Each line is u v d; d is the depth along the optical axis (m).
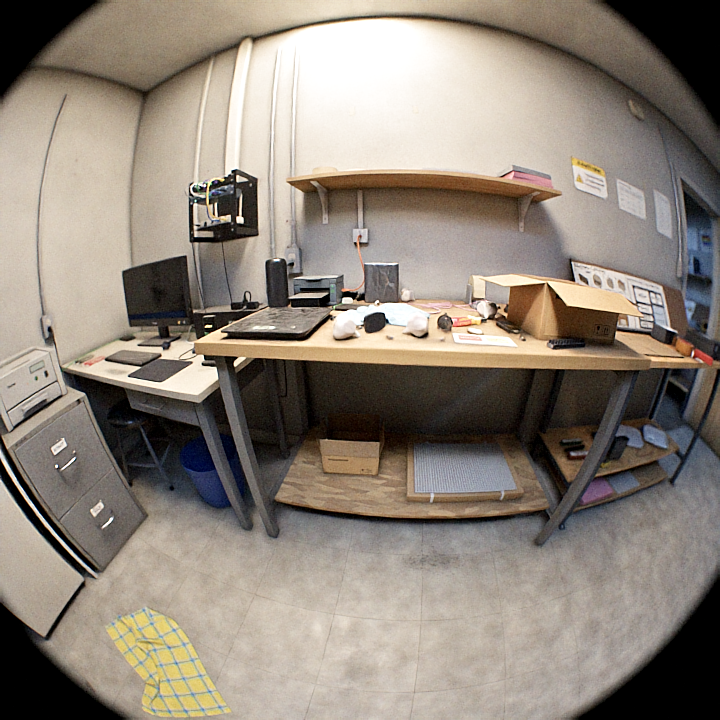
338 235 1.149
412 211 1.060
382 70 0.810
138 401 0.838
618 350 0.502
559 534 0.788
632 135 0.553
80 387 0.979
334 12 0.604
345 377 1.377
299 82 0.883
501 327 0.696
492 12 0.396
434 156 0.952
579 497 0.765
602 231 0.875
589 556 0.605
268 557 0.863
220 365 0.692
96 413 1.133
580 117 0.660
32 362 0.500
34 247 0.605
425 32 0.653
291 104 0.939
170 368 0.867
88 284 1.048
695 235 0.930
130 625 0.350
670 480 0.676
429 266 1.130
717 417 0.579
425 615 0.607
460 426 1.366
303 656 0.461
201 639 0.439
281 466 1.418
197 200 0.984
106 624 0.292
